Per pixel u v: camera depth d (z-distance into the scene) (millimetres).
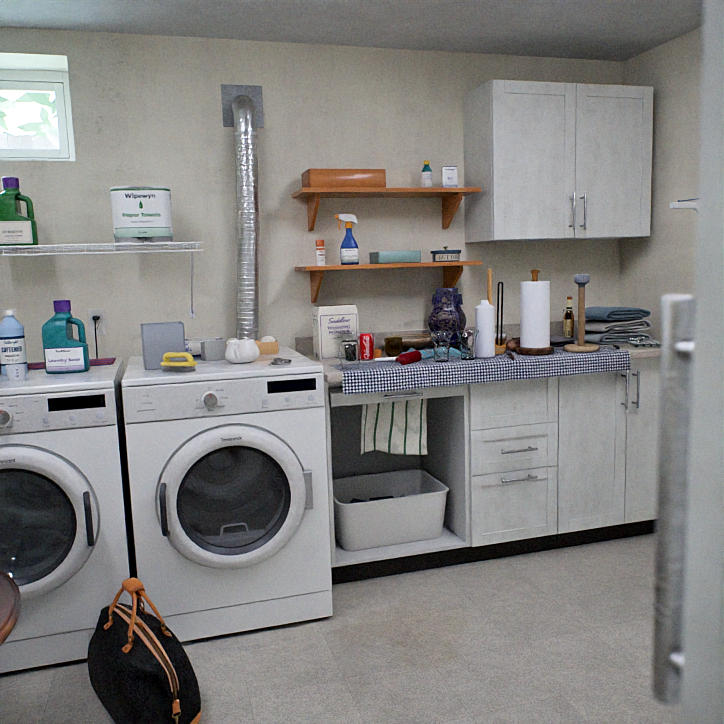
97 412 2286
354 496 3290
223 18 2774
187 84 3000
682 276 3273
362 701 2130
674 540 277
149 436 2348
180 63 2982
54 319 2472
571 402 3065
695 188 3156
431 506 3034
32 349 2958
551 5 2750
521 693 2144
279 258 3203
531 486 3061
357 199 3270
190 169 3046
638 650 2357
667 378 270
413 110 3293
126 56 2920
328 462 2797
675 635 282
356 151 3241
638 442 3191
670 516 276
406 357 2827
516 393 2983
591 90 3194
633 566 3001
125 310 3043
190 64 2993
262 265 3185
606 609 2640
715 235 214
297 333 3269
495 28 2999
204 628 2487
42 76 3054
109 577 2368
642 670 2242
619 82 3577
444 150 3360
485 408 2951
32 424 2235
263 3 2632
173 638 2099
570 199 3233
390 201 3316
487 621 2582
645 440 3200
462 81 3342
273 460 2441
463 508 3018
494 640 2450
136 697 1937
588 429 3107
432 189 3102
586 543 3254
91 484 2314
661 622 284
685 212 3226
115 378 2395
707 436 223
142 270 3043
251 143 2997
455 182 3212
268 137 3122
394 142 3286
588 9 2807
